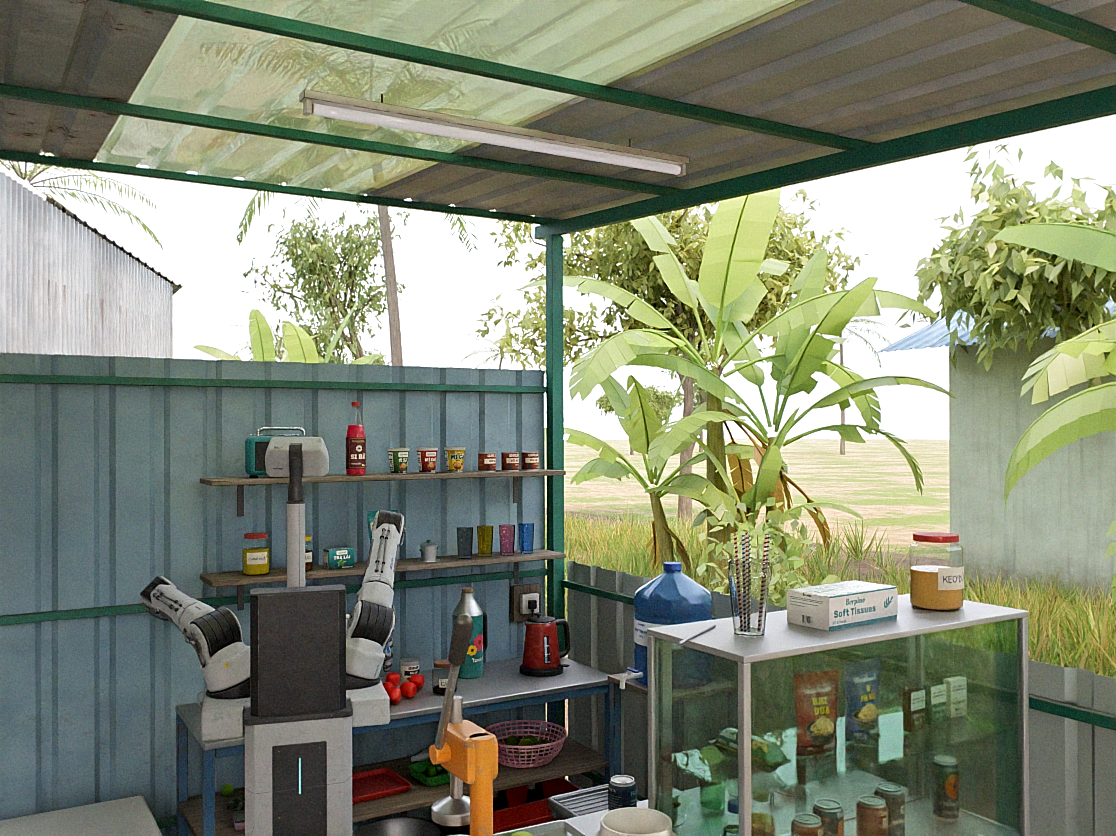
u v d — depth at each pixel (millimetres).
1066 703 2396
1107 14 1913
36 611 3409
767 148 3070
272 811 2603
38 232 9680
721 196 3418
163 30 2150
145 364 3592
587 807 3184
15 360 3378
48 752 3440
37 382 3385
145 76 2569
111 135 3227
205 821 3112
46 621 3440
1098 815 2338
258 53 2310
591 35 2112
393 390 4109
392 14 2043
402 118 2613
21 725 3379
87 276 10899
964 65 2236
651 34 2137
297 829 2620
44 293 9793
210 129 3026
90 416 3497
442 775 3655
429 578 4150
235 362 3757
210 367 3731
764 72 2355
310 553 3714
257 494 3818
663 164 3032
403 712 3441
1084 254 5290
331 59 2371
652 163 3009
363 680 2880
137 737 3569
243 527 3768
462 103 2663
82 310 10699
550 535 4413
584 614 4305
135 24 2117
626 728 4066
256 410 3818
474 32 2119
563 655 4051
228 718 2661
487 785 1581
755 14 1967
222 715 2657
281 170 3612
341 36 2107
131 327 12253
